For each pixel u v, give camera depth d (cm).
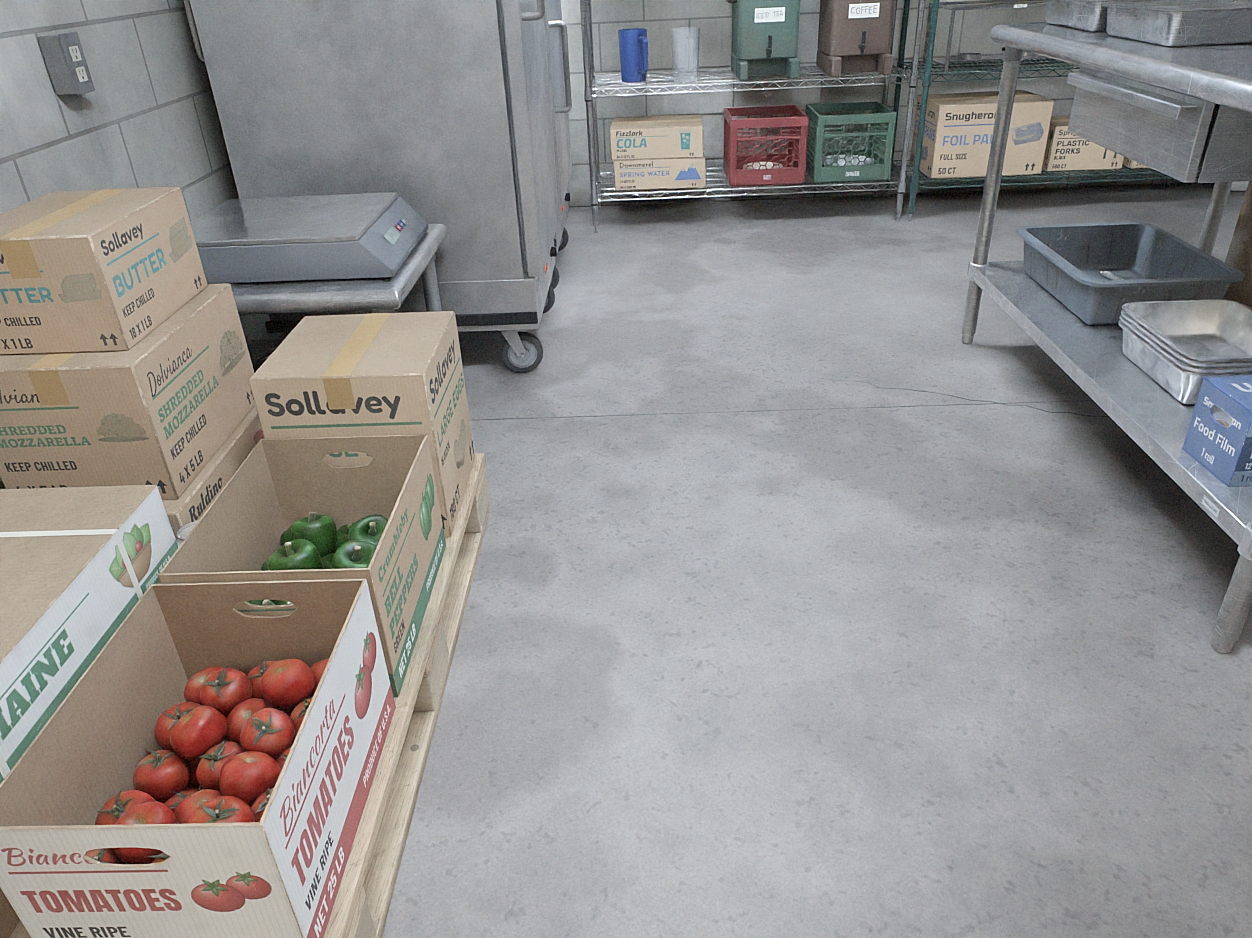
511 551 194.1
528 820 134.1
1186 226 376.6
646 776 140.2
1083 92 198.5
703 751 144.1
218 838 89.8
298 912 97.0
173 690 128.6
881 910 119.4
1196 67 156.2
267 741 112.7
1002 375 259.6
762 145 431.2
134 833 89.6
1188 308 204.2
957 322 295.8
